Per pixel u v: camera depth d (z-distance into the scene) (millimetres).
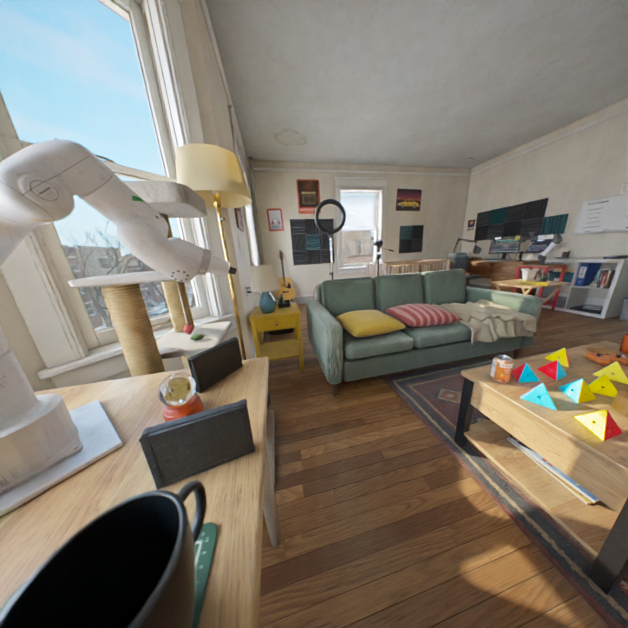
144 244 414
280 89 2109
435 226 4689
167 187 712
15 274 715
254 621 168
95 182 355
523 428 766
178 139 1136
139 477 285
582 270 2807
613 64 2037
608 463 556
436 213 4612
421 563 675
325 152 3461
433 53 1814
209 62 1322
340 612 592
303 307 4118
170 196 721
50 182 305
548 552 679
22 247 722
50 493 271
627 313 2494
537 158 3413
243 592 181
